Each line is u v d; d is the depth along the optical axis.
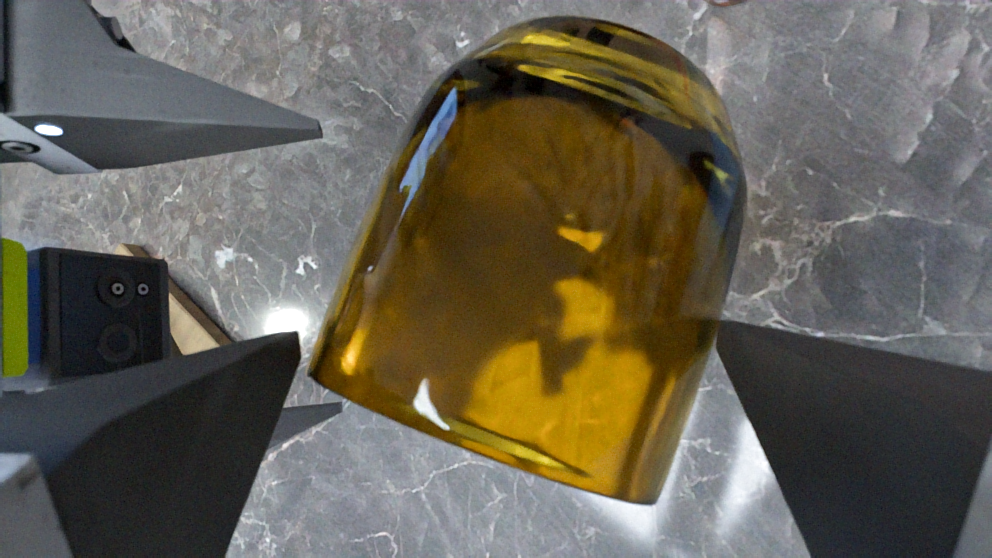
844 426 0.071
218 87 0.134
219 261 0.445
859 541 0.068
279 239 0.427
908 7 0.302
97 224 0.491
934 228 0.293
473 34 0.385
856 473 0.069
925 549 0.058
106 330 0.185
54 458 0.051
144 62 0.128
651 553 0.328
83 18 0.125
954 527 0.054
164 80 0.129
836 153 0.309
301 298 0.418
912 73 0.300
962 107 0.292
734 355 0.104
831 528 0.074
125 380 0.073
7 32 0.120
